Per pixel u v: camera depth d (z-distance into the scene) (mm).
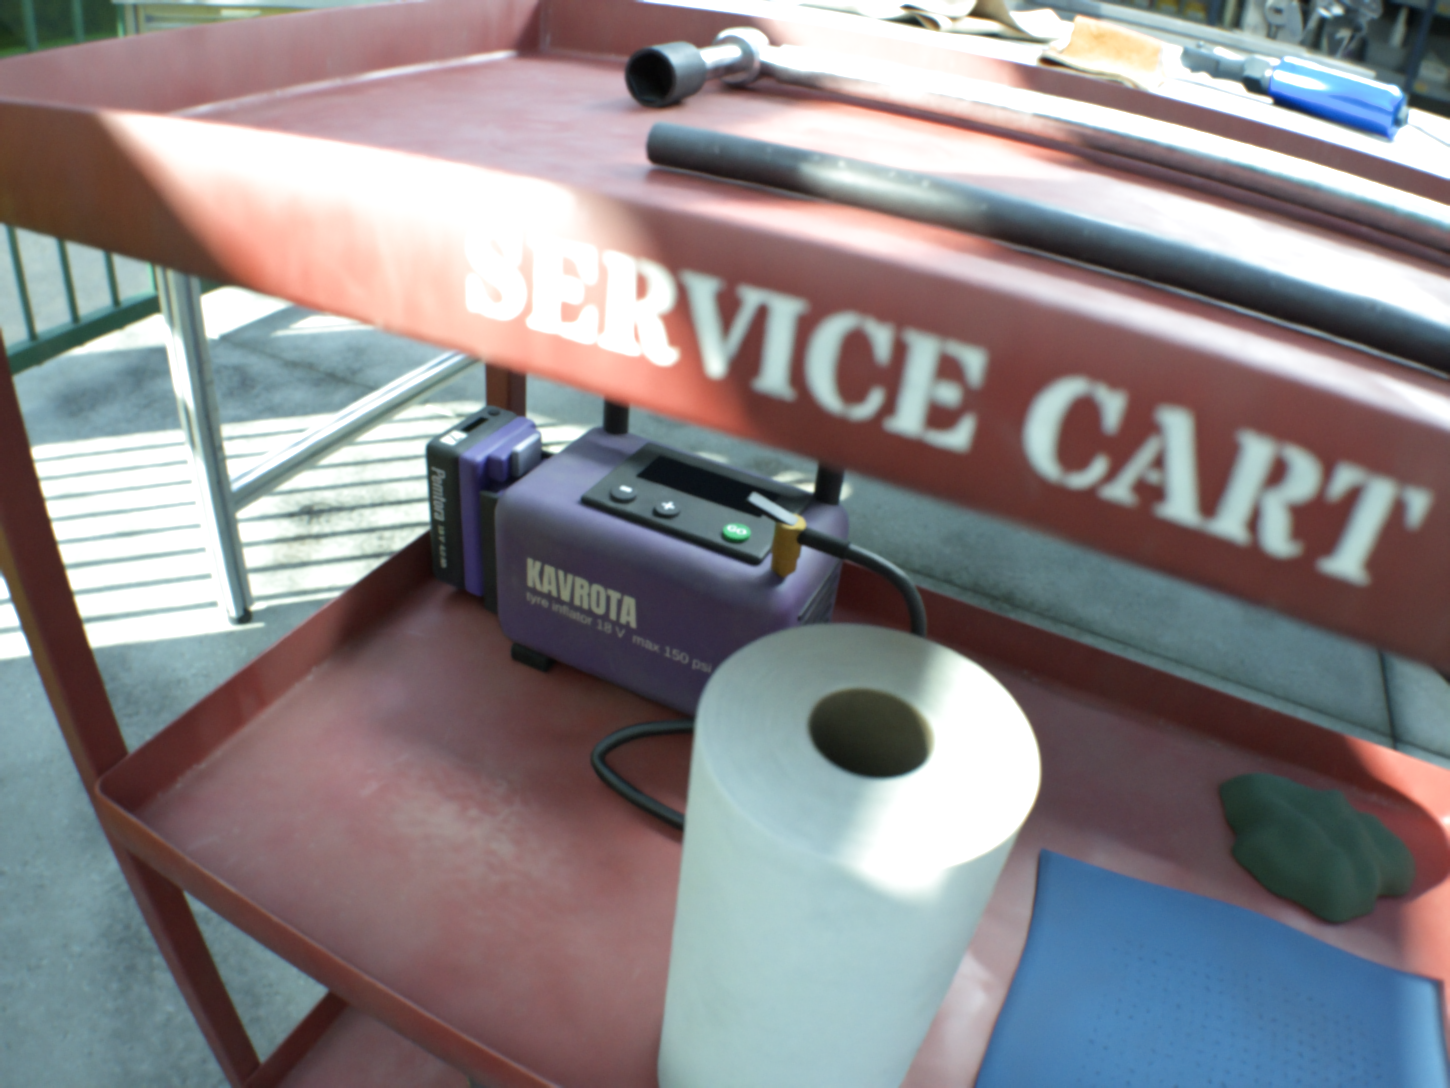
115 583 1450
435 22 541
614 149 399
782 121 489
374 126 411
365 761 581
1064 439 167
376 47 507
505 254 200
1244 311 312
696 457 652
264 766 566
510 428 675
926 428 178
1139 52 717
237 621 1399
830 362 179
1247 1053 455
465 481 647
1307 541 155
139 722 1221
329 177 210
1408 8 4065
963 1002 483
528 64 590
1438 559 145
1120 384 158
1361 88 711
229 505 1309
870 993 308
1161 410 156
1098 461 165
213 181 227
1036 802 606
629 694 656
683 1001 367
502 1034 446
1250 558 161
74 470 1703
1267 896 550
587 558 590
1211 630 1635
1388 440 141
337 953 470
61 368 2044
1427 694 1532
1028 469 172
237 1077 681
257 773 561
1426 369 293
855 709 339
